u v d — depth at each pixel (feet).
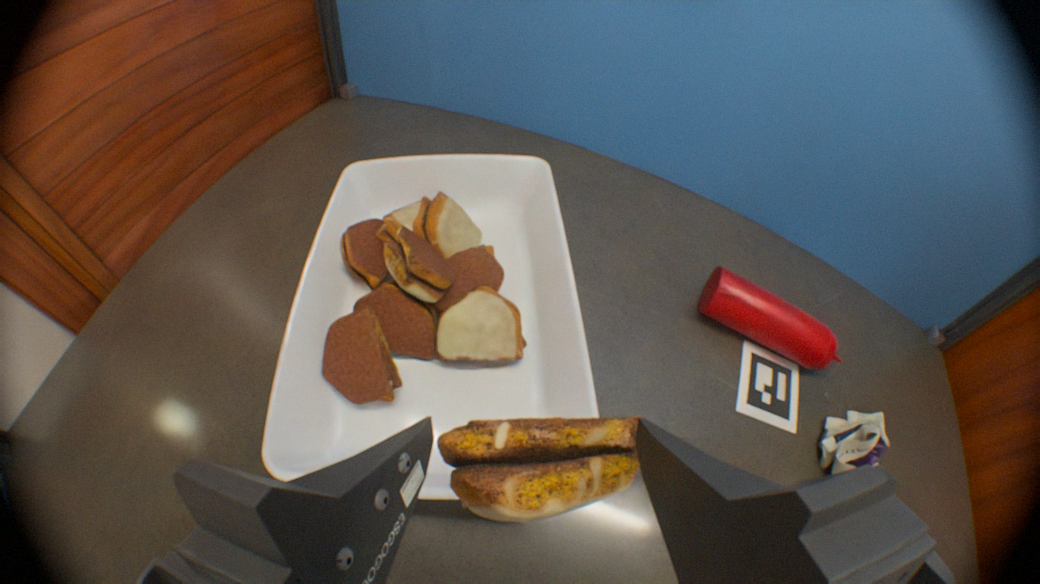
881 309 1.312
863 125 0.905
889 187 0.988
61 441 0.525
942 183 0.787
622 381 1.012
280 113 2.205
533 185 1.268
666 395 0.993
